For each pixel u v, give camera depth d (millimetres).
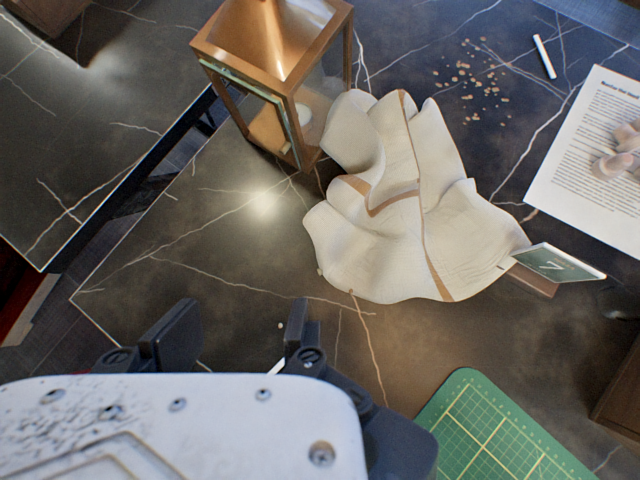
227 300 375
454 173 381
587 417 324
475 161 395
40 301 1120
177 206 406
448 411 331
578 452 318
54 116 450
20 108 457
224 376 77
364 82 431
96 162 428
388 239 345
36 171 431
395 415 91
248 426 63
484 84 419
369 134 356
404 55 437
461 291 354
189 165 419
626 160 348
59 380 77
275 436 61
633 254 358
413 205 336
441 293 355
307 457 57
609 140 390
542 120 402
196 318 149
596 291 351
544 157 391
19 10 448
